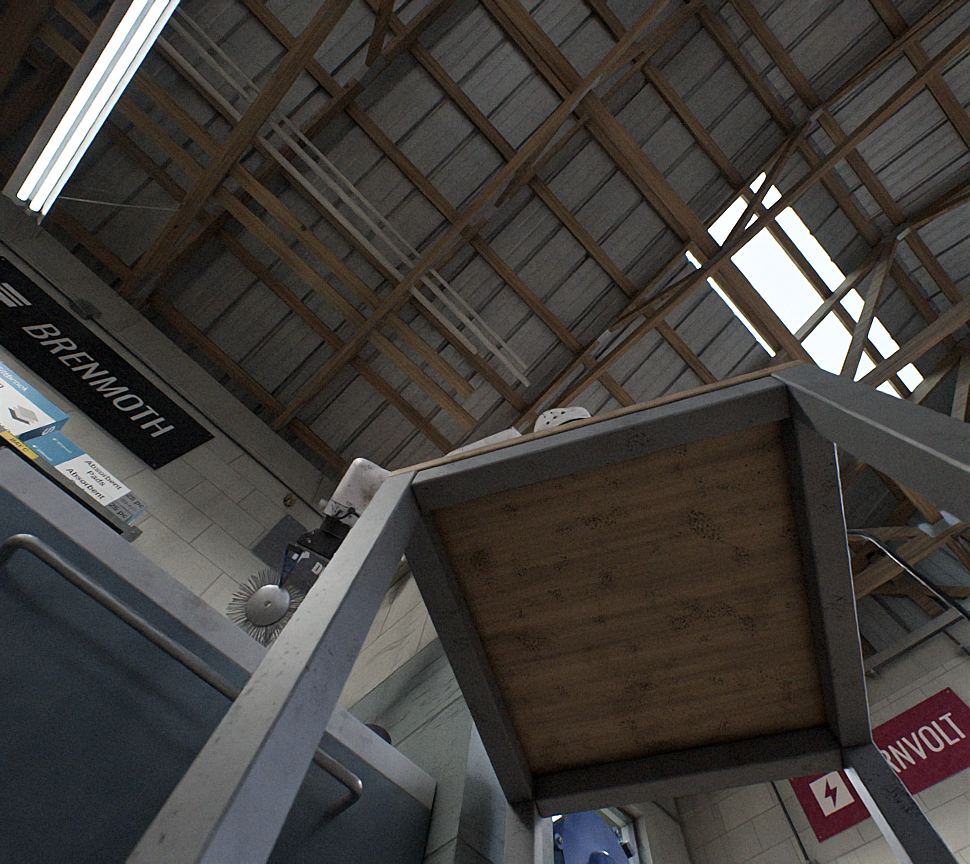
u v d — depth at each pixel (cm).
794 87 406.6
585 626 52.5
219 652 53.0
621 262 403.5
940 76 380.4
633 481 47.2
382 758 58.7
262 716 22.4
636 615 51.7
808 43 394.2
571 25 380.9
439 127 371.1
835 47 391.1
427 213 375.0
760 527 47.9
